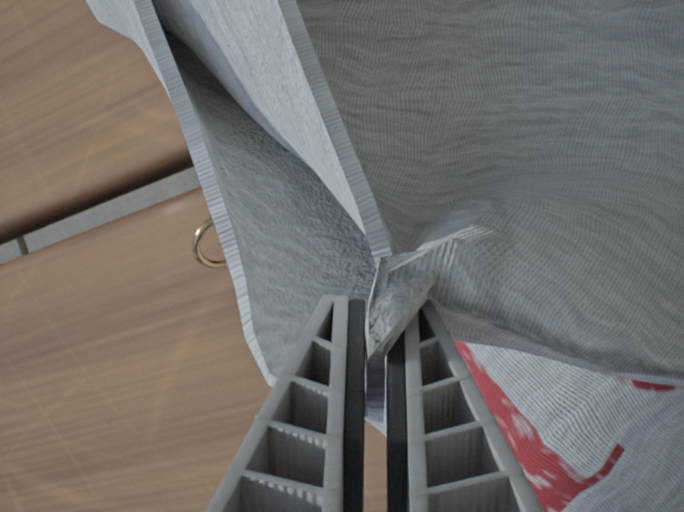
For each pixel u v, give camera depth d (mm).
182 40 217
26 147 374
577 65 208
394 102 214
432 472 153
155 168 349
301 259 203
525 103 209
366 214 177
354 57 217
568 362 177
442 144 210
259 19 184
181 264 347
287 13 178
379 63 217
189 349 352
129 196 1471
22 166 376
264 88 191
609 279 177
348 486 156
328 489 143
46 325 385
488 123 210
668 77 203
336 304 180
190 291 347
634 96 204
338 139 177
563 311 174
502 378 220
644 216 186
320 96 177
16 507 413
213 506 141
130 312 362
